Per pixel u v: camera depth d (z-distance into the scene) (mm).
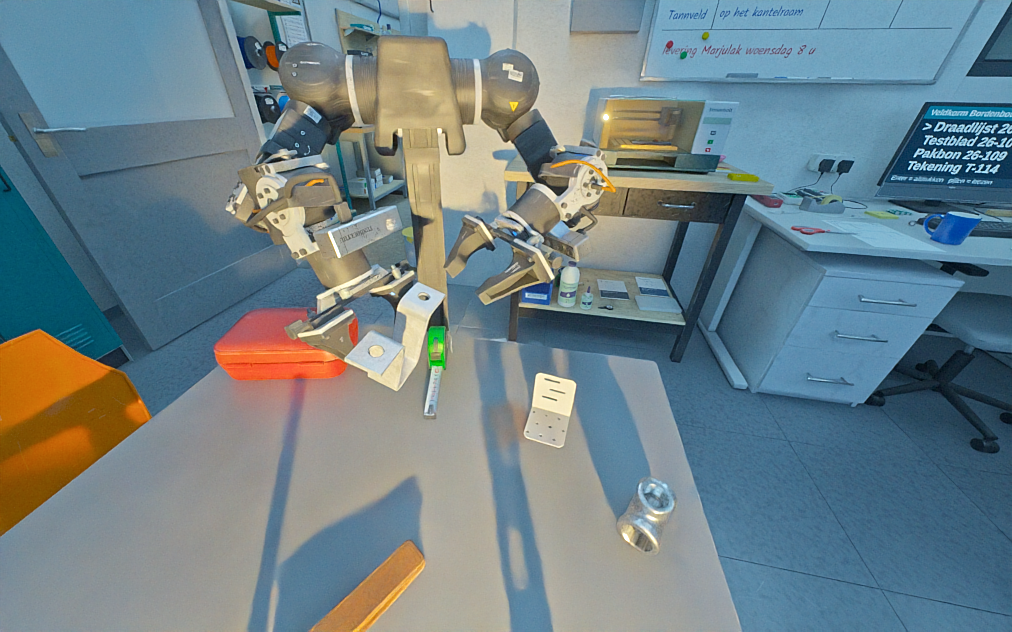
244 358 574
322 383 605
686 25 1531
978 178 1488
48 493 637
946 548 1072
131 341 1875
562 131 1848
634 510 390
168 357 1770
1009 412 1483
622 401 579
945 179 1511
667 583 365
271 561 377
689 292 2175
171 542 392
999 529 1122
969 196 1526
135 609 341
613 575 371
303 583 361
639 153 1386
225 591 354
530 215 407
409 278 441
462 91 562
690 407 1537
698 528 412
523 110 584
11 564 372
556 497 441
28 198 1662
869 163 1670
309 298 2281
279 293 2331
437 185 650
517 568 375
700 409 1528
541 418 543
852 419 1493
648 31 1575
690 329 1677
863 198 1747
